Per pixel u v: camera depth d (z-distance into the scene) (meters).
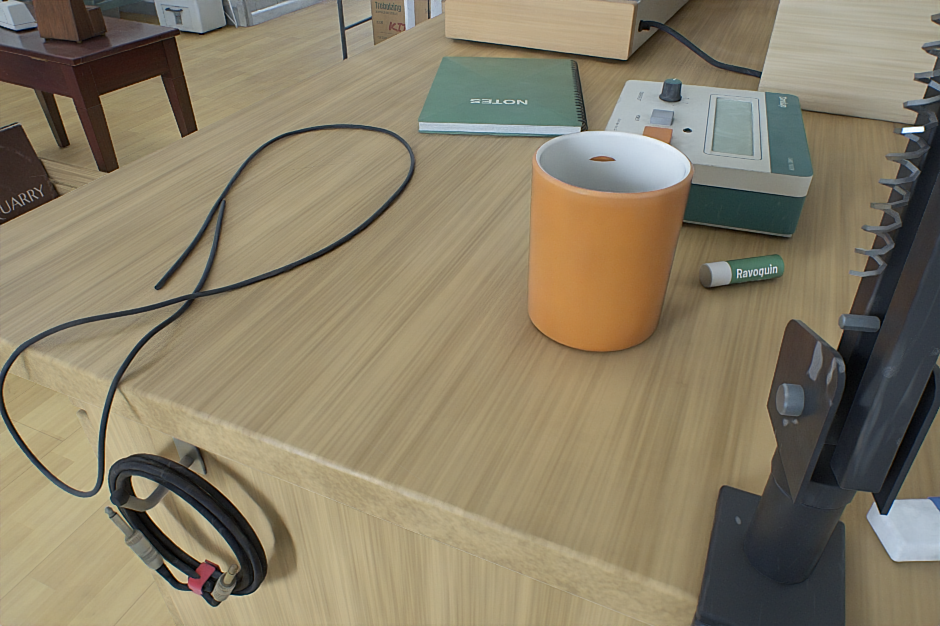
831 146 0.597
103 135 1.847
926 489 0.291
